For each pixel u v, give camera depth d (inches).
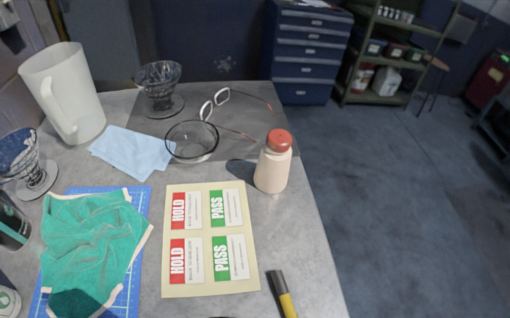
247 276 11.87
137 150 17.27
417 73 96.46
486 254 46.27
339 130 76.33
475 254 46.84
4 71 13.73
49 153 16.45
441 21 74.94
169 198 14.82
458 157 73.41
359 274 44.74
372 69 76.44
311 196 15.77
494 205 57.95
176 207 14.37
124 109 20.82
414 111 91.45
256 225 14.10
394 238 50.63
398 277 43.98
